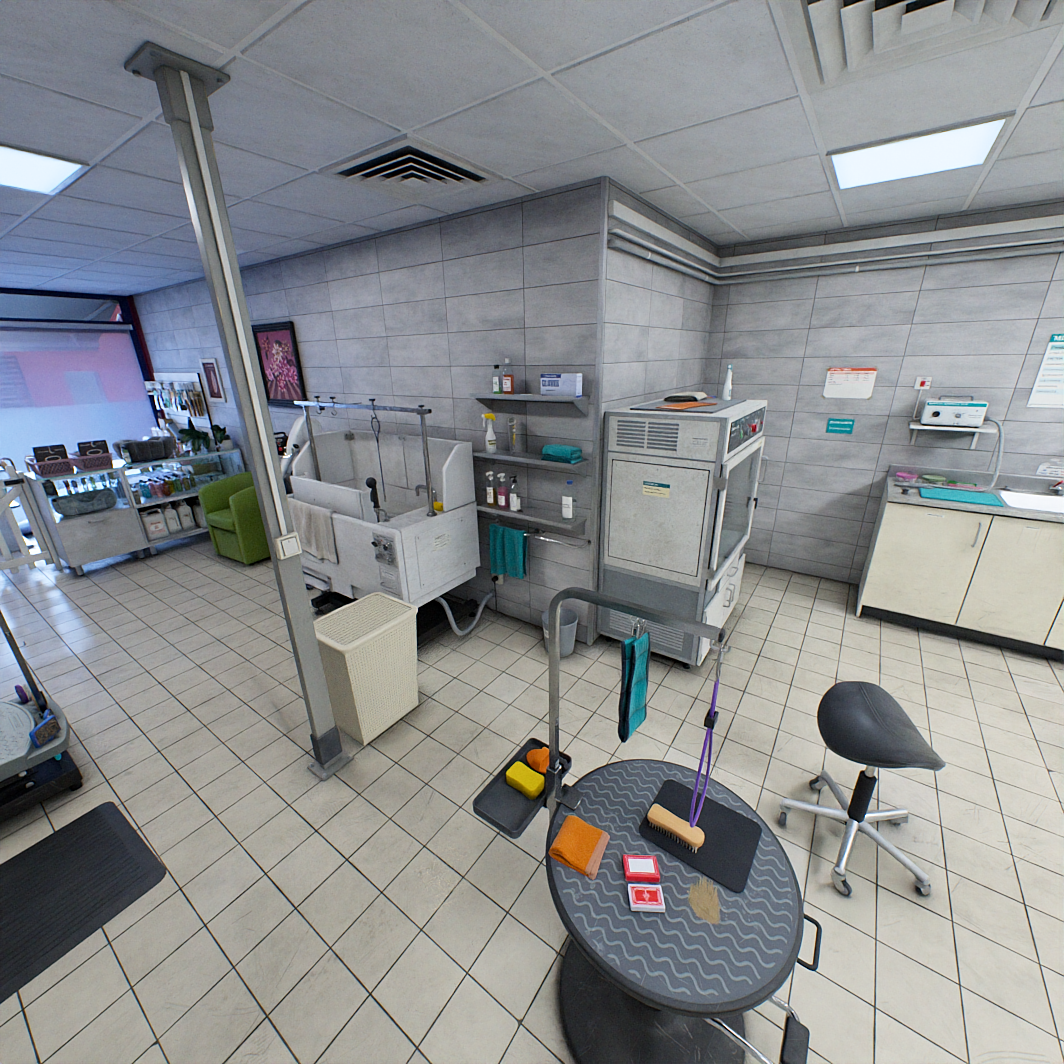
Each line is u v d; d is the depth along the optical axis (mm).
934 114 1656
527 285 2563
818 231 3271
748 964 949
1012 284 2828
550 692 1216
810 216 2887
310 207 2515
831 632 3156
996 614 2870
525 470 2952
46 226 2754
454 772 2153
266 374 4352
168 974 1462
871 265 3133
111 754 2293
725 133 1766
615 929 1012
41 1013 1380
